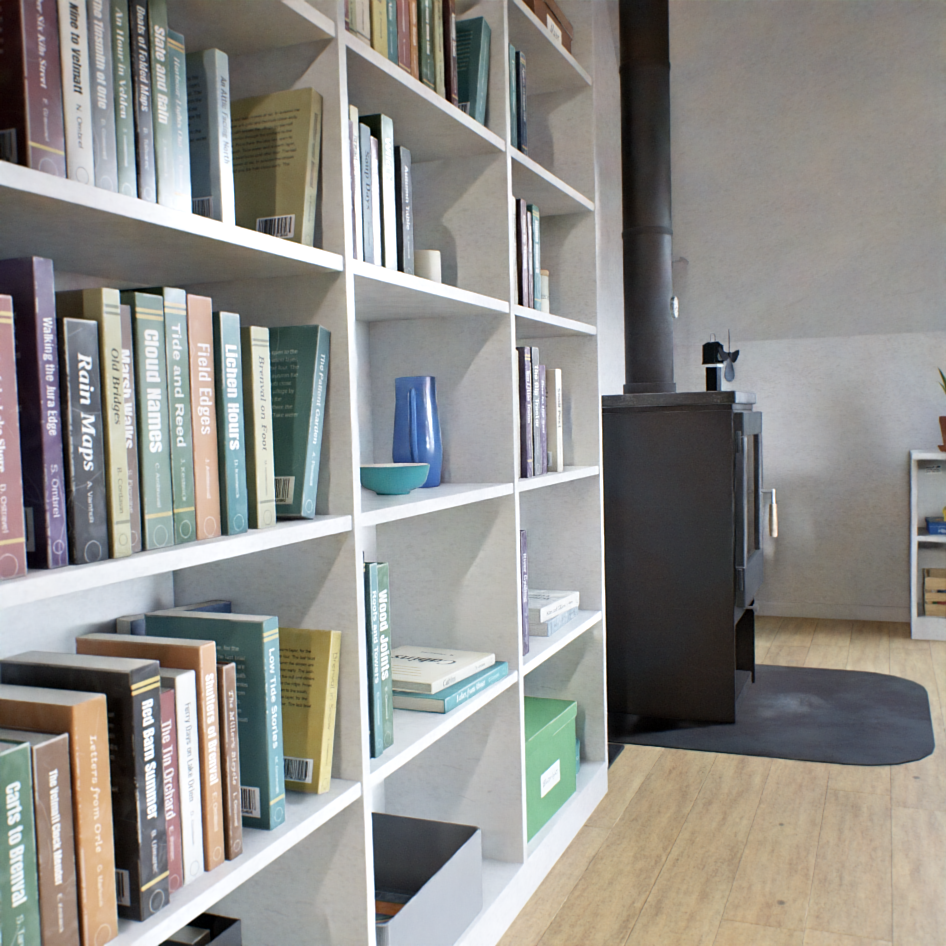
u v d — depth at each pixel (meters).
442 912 1.552
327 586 1.305
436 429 1.771
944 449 3.956
